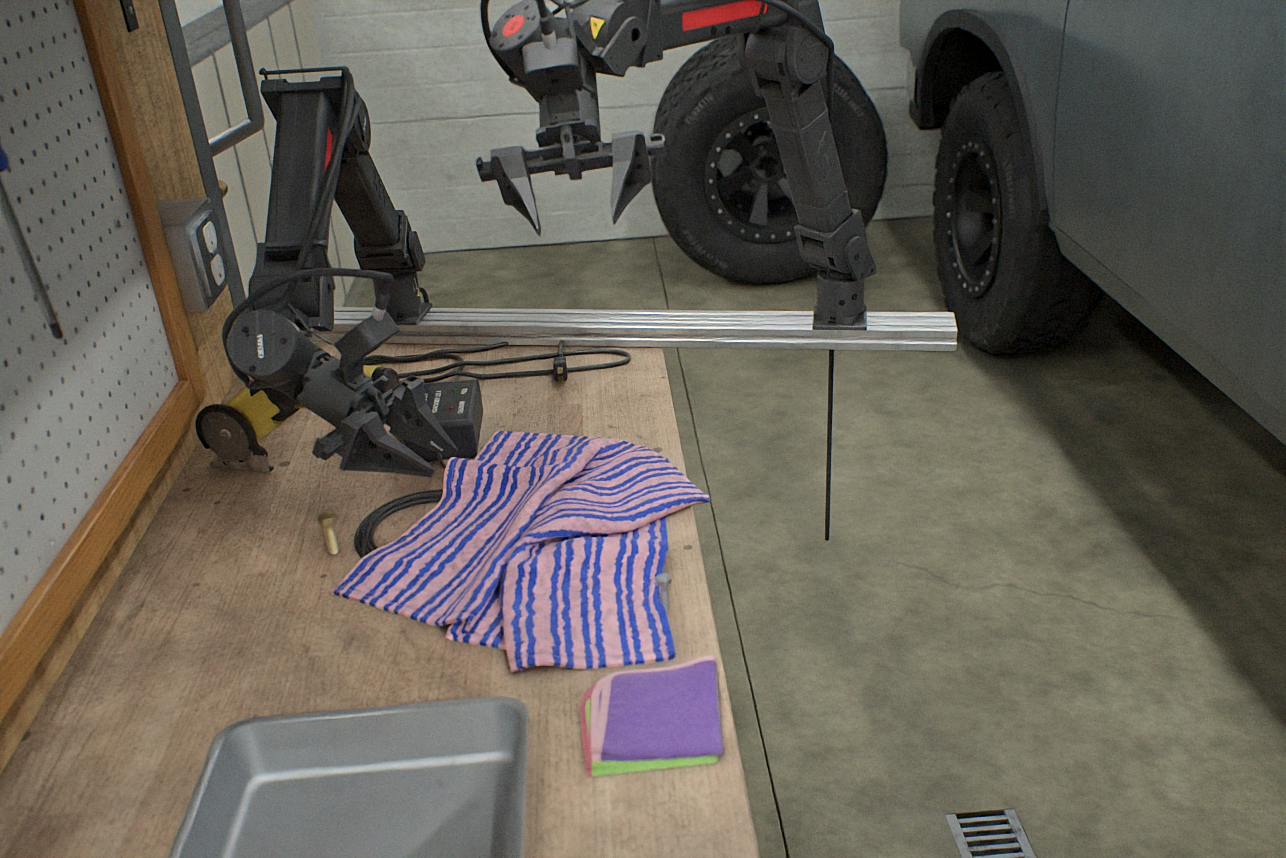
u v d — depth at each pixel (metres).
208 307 1.277
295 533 1.173
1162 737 2.090
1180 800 1.958
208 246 1.270
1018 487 2.869
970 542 2.668
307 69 1.205
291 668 0.982
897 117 4.565
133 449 1.121
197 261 1.251
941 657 2.315
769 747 2.118
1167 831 1.902
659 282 4.272
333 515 1.119
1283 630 2.335
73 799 0.861
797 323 1.508
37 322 0.958
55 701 0.961
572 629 0.988
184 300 1.260
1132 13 2.293
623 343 1.540
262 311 1.050
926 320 1.492
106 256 1.102
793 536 2.729
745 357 3.642
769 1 1.165
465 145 4.502
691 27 1.142
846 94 3.835
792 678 2.283
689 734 0.872
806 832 1.938
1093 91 2.487
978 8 3.162
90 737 0.920
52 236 0.997
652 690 0.919
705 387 3.466
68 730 0.929
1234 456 2.946
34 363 0.948
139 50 1.284
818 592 2.529
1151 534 2.658
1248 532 2.645
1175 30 2.129
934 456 3.027
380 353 1.569
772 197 4.339
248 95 1.482
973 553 2.628
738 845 0.788
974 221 3.631
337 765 0.867
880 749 2.099
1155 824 1.916
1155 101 2.214
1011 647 2.331
